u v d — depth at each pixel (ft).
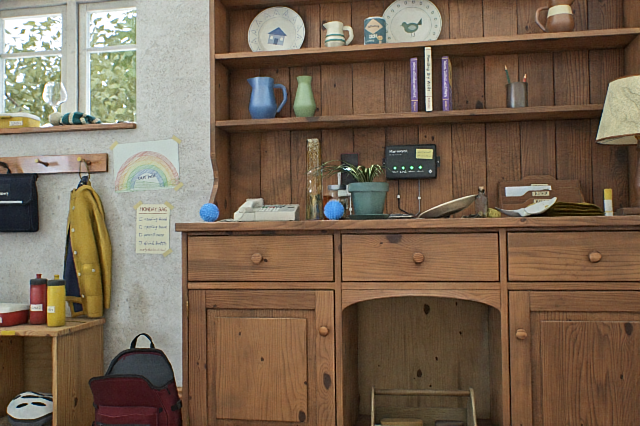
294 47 8.185
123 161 8.784
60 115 8.954
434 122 7.778
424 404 7.864
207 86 8.615
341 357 6.606
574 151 7.645
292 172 8.245
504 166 7.782
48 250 8.951
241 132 8.361
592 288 6.202
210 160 8.574
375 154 8.064
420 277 6.479
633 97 6.238
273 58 7.869
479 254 6.384
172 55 8.719
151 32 8.784
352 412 7.359
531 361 6.301
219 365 6.840
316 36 8.248
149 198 8.710
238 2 8.146
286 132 8.277
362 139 8.099
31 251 8.997
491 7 7.871
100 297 8.572
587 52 7.655
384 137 8.051
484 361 7.755
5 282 9.053
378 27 7.658
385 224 6.474
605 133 6.411
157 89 8.741
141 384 6.787
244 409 6.776
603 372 6.162
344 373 6.744
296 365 6.693
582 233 6.219
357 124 7.854
